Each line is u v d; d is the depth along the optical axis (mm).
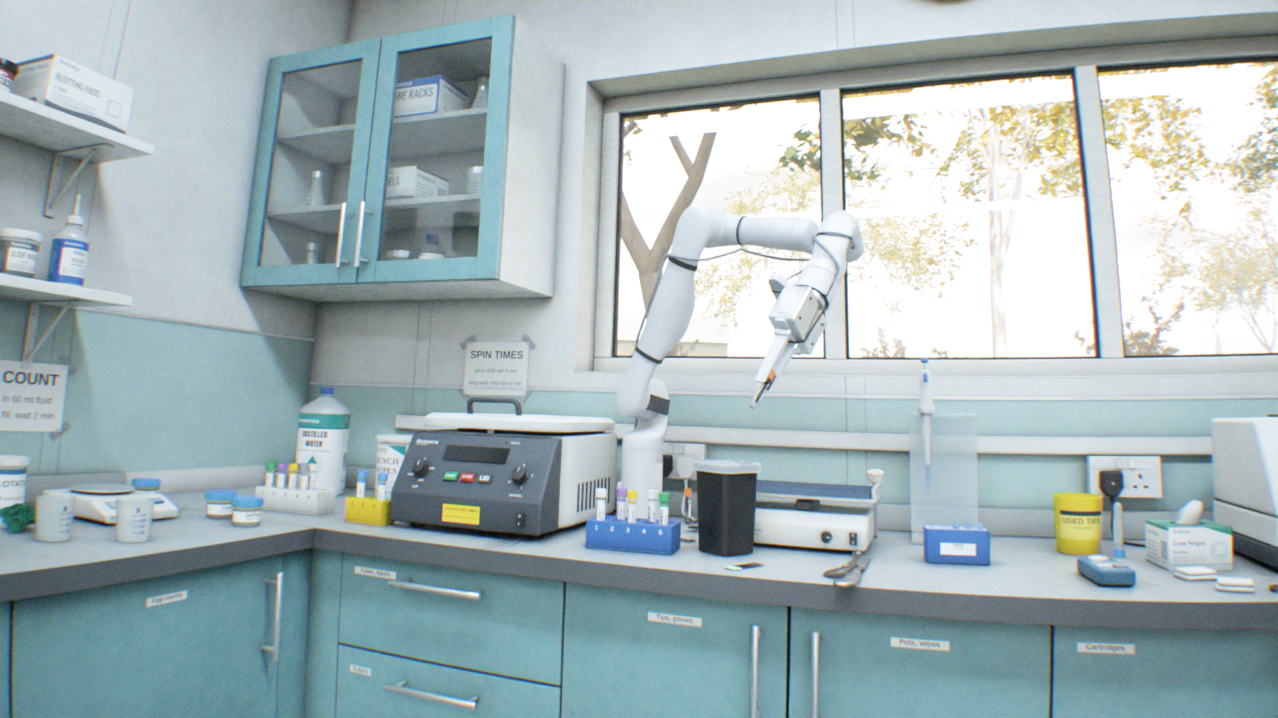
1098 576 1113
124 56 1764
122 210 1758
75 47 1640
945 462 1696
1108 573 1105
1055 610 1049
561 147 2187
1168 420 1553
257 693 1372
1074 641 1064
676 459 1874
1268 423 1211
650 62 2140
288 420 2246
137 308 1788
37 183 1555
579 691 1302
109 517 1339
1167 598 1017
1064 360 1764
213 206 2019
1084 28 1777
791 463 1811
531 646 1347
